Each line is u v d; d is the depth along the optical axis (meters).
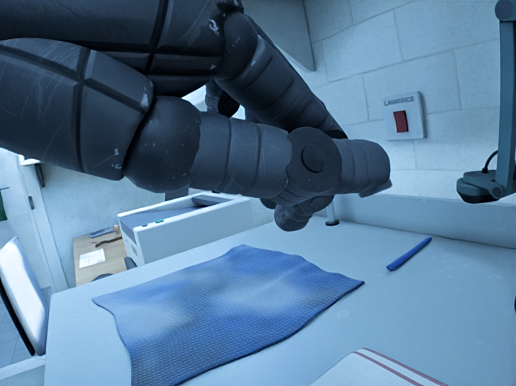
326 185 0.065
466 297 0.361
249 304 0.450
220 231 0.920
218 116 0.061
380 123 0.638
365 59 0.627
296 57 0.721
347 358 0.296
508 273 0.385
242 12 0.065
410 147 0.593
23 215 3.028
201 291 0.520
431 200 0.559
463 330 0.305
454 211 0.524
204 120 0.059
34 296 1.262
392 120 0.599
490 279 0.384
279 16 0.691
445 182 0.548
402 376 0.259
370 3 0.578
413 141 0.585
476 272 0.411
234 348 0.356
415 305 0.373
